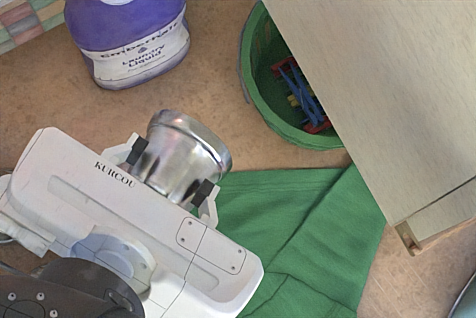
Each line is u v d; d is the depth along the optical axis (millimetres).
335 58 636
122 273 668
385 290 952
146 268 658
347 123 696
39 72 987
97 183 681
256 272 694
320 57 674
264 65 989
